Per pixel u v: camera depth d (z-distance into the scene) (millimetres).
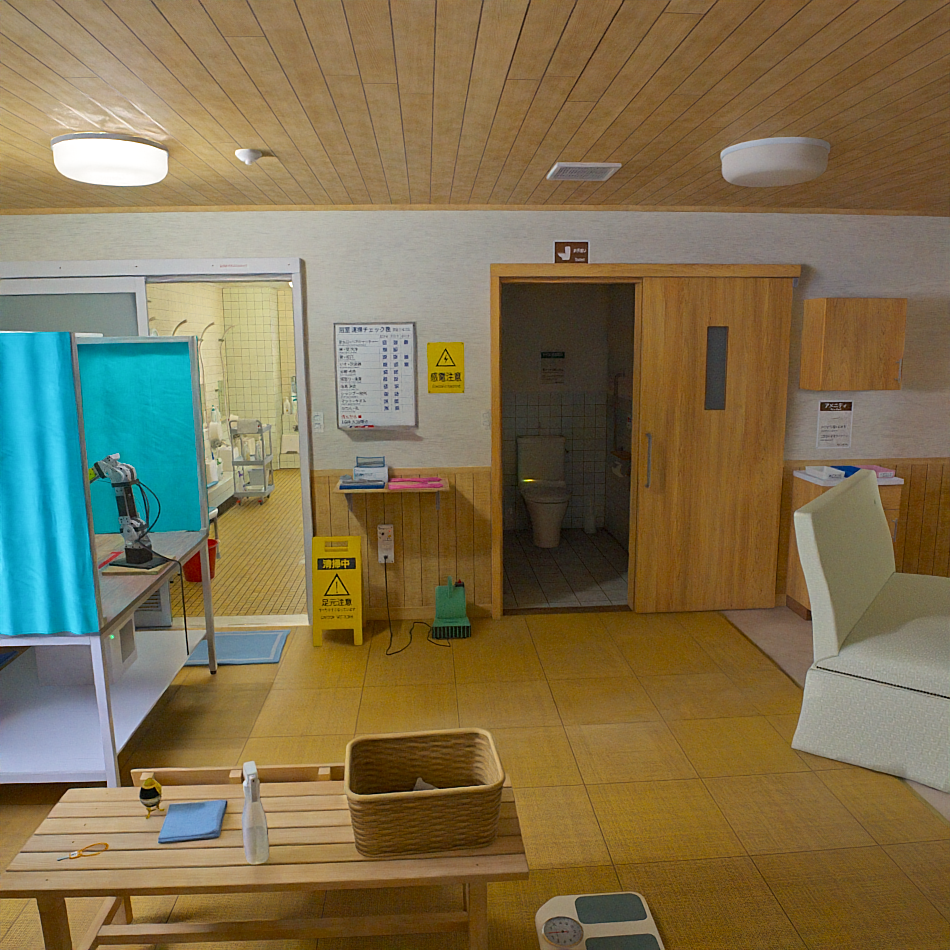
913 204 4113
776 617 4472
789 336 4336
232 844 1835
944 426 4549
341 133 2696
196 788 2072
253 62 1989
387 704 3448
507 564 5620
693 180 3536
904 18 1712
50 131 2570
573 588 5056
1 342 2228
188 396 3596
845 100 2327
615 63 2030
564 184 3625
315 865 1760
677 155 3055
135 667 3315
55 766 2517
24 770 2489
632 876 2302
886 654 2799
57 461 2289
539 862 2374
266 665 3875
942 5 1637
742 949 2003
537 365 6422
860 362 4181
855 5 1651
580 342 6413
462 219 4164
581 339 6410
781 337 4334
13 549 2325
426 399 4317
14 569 2335
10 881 1690
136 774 2094
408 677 3728
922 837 2443
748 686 3580
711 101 2354
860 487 3543
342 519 4401
